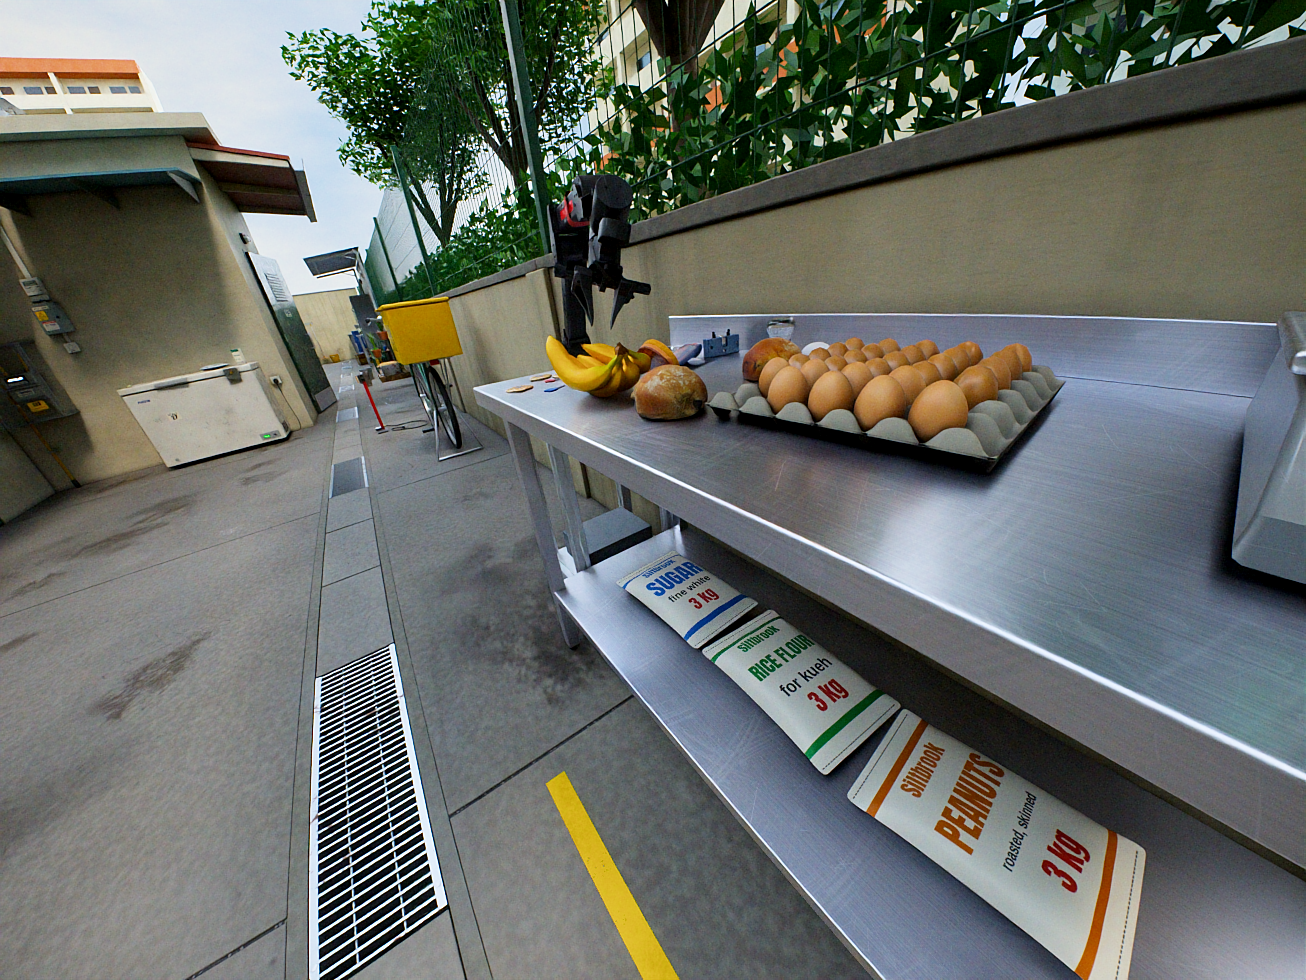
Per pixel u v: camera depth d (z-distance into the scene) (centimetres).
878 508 28.7
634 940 68.7
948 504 28.1
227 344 420.3
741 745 73.1
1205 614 17.3
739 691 83.0
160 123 325.3
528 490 101.4
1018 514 26.1
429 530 214.3
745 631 92.3
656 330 128.5
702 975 63.9
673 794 90.0
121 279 357.3
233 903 76.8
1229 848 49.6
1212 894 46.0
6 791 100.0
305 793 96.9
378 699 121.7
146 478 376.6
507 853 82.6
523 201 235.0
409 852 84.3
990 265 58.2
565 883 77.2
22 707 127.6
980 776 57.7
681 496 36.4
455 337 271.5
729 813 85.4
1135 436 34.6
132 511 296.1
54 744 113.4
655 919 71.1
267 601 171.8
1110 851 48.8
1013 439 31.5
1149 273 45.7
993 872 48.1
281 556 206.4
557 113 1000.8
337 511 250.1
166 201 356.7
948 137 55.4
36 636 164.2
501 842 84.6
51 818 93.1
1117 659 16.1
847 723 69.8
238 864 83.3
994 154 53.0
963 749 61.8
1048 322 52.1
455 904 75.5
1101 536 23.2
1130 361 47.0
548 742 104.1
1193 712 13.7
